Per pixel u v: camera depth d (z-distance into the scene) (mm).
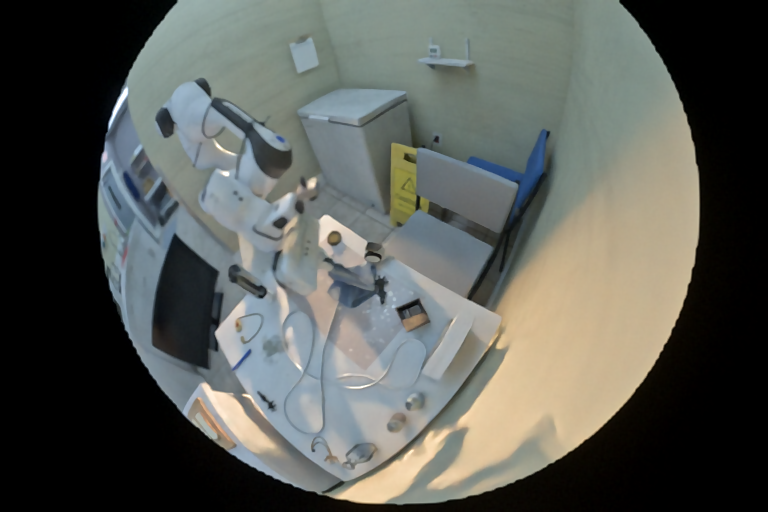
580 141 380
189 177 918
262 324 483
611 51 134
